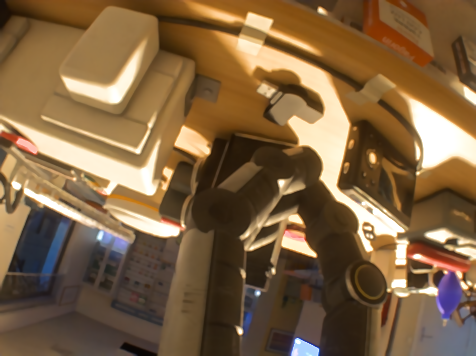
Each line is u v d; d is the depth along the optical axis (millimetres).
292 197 169
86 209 1415
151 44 175
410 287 444
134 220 478
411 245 302
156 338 5459
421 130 206
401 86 178
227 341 77
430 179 264
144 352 4442
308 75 199
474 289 594
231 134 314
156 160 207
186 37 198
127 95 172
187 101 232
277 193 128
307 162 143
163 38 205
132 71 164
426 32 579
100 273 5271
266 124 276
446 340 2524
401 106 192
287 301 6214
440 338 2519
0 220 2302
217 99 262
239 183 120
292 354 4166
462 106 190
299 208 178
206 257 93
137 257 5869
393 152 231
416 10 603
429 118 191
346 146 223
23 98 179
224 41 193
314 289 4328
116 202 472
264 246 251
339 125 241
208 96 258
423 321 2545
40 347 2810
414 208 305
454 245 260
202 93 256
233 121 289
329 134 258
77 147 182
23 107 177
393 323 2505
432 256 289
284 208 165
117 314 5450
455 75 740
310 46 174
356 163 206
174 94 203
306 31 174
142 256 5896
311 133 266
